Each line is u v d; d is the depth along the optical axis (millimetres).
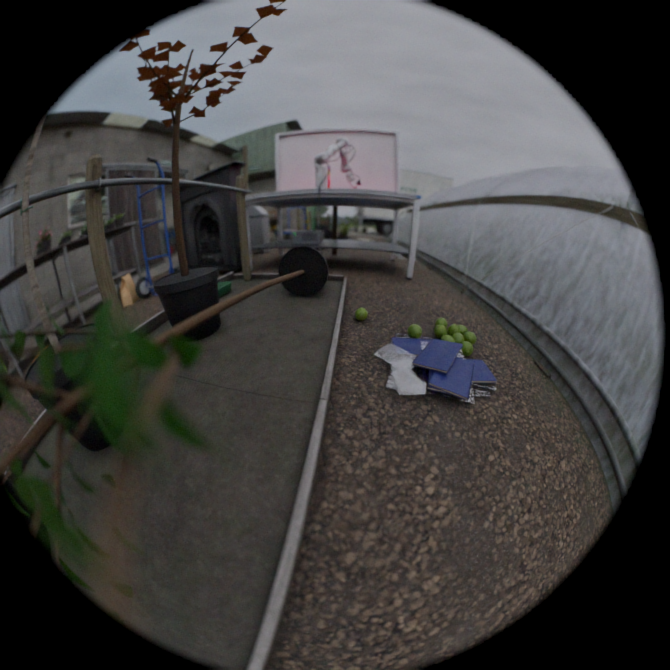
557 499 148
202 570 152
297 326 874
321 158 1348
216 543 206
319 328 858
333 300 1135
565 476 183
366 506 314
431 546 212
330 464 404
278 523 258
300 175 2253
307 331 837
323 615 116
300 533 233
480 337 861
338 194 1505
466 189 2450
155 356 145
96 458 264
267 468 356
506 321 949
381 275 1831
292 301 1126
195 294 681
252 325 886
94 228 340
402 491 332
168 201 5671
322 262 1093
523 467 285
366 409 542
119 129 1187
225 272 1939
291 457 381
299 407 502
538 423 379
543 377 550
